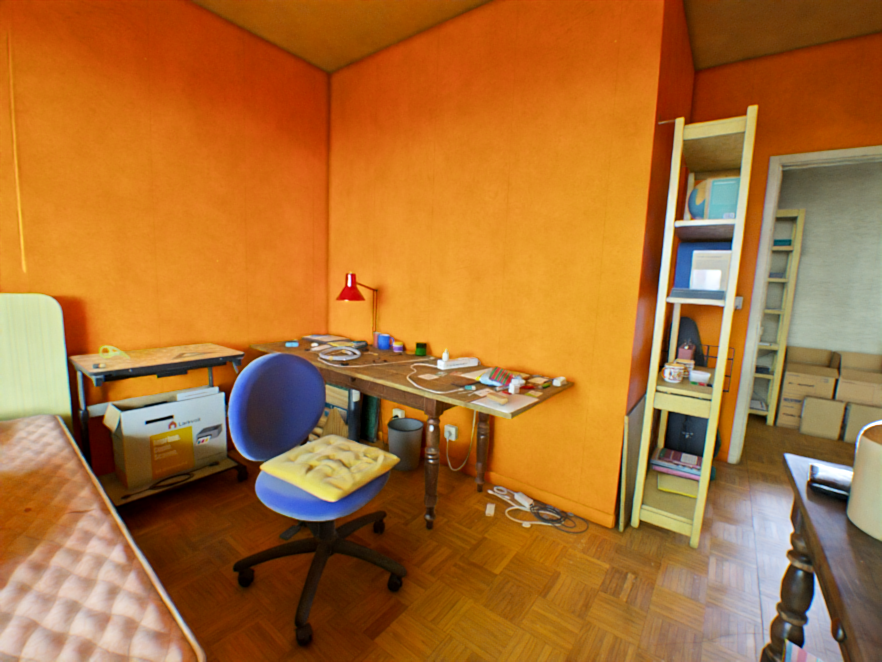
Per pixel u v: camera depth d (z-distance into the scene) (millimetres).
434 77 2363
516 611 1423
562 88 1913
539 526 1945
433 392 1677
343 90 2855
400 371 2039
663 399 1848
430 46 2361
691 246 2203
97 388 2022
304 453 1538
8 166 1666
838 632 587
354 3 2146
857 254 3333
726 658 1244
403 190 2588
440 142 2378
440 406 1802
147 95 2046
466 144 2269
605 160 1824
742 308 2624
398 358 2376
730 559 1730
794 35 2200
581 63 1848
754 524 2002
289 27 2374
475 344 2351
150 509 1934
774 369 3709
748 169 1570
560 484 2099
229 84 2370
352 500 1346
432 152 2420
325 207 3040
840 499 836
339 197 2978
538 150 2015
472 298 2336
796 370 3371
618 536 1882
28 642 671
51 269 1825
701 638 1320
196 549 1669
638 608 1448
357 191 2853
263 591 1463
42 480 1202
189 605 1378
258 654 1209
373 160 2730
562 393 2050
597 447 1963
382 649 1251
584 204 1901
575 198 1924
